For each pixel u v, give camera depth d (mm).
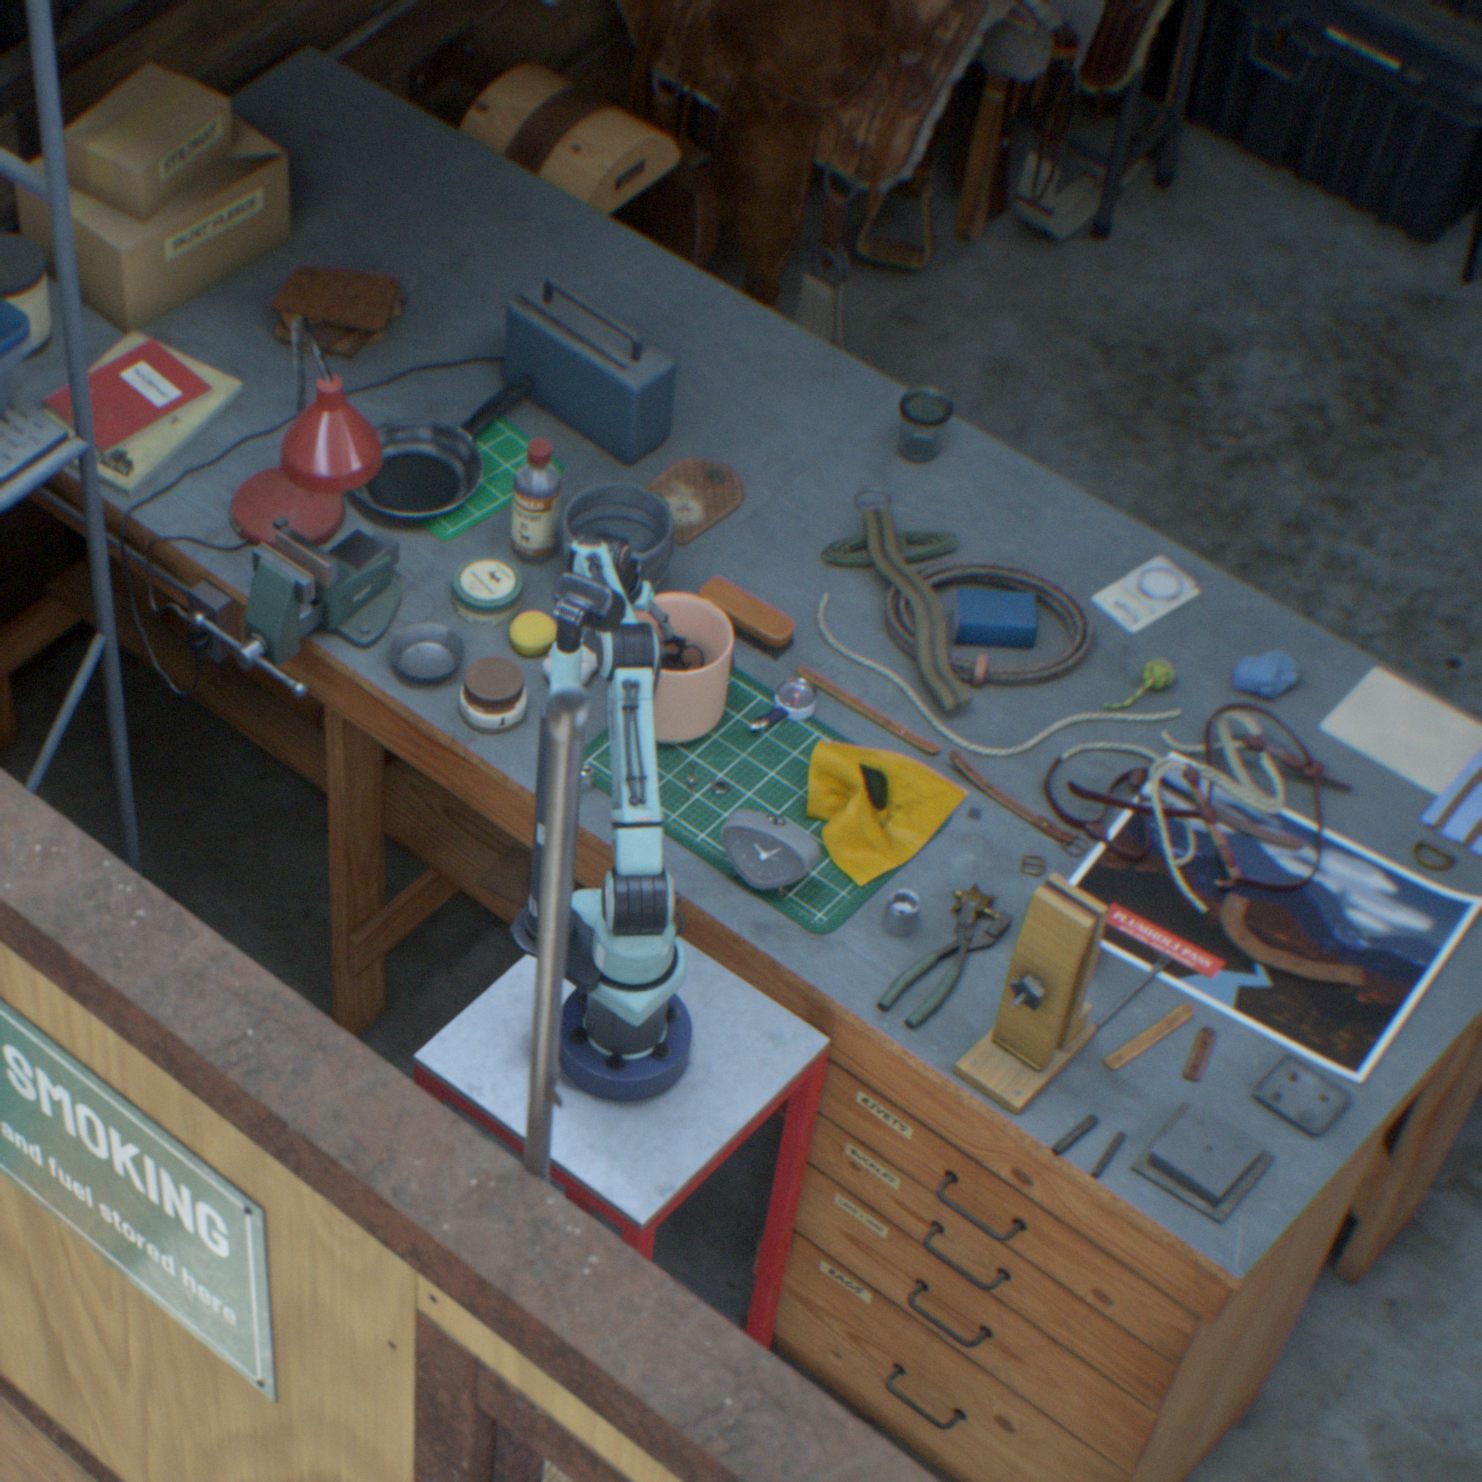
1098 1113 3673
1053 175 5594
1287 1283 4076
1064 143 6028
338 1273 2126
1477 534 5600
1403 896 3866
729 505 4293
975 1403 4173
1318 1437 4488
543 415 4414
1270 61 6035
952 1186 3876
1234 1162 3591
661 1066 3655
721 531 4268
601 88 5752
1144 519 5631
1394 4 5793
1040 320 5962
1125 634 4143
